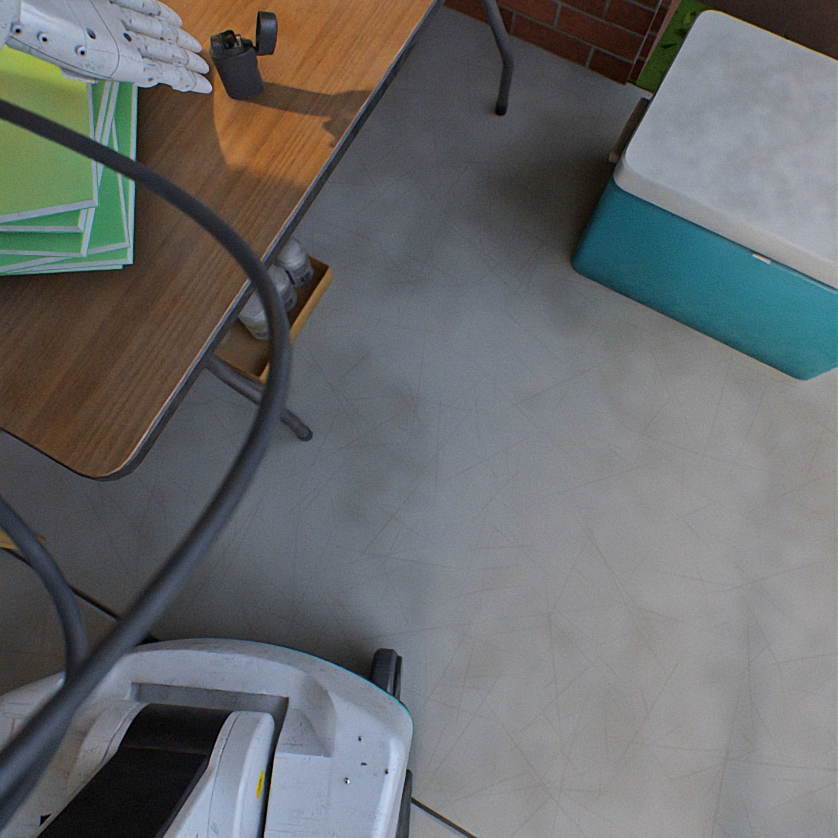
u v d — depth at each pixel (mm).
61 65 368
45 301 511
